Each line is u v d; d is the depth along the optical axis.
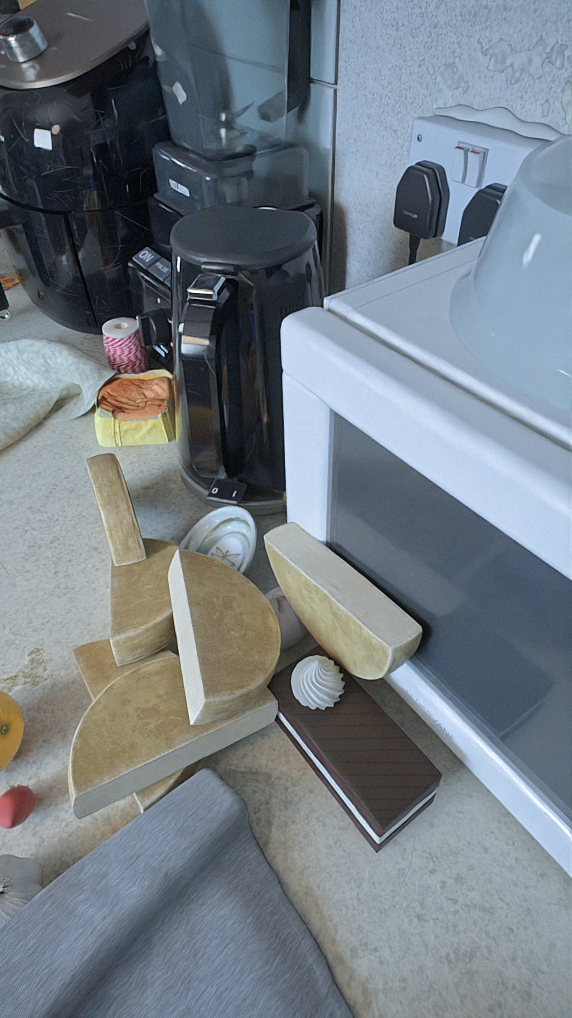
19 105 0.687
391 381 0.311
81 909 0.340
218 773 0.402
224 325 0.489
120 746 0.384
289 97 0.666
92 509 0.624
